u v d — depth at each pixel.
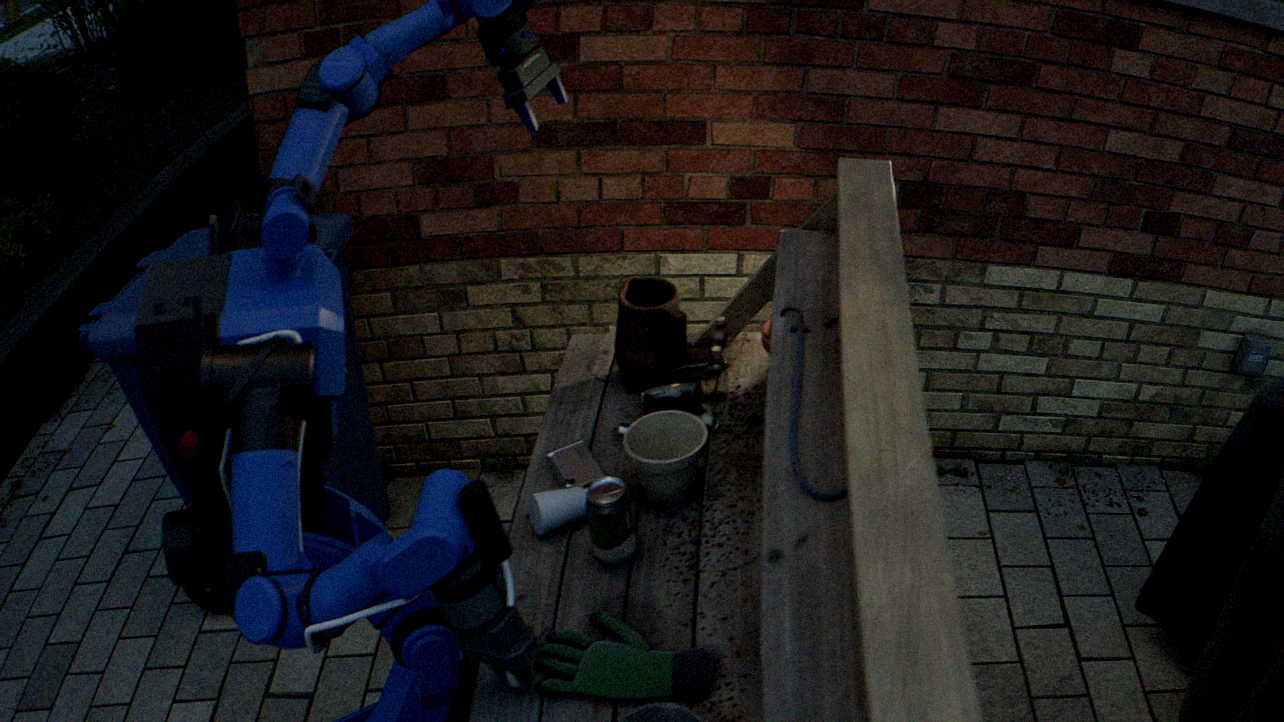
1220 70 2.115
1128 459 3.164
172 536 0.854
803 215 2.122
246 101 2.934
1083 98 2.092
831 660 0.905
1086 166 2.252
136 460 1.849
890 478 0.918
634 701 1.073
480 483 0.819
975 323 2.561
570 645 1.089
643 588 1.182
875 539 0.860
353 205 1.571
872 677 0.762
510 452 2.334
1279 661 1.913
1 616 1.368
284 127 1.328
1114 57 2.015
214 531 0.889
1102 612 2.700
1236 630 2.035
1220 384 3.007
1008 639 2.533
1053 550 2.802
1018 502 2.889
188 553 0.879
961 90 1.981
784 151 1.965
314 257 0.856
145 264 1.215
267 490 0.734
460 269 1.846
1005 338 2.634
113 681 1.475
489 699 1.000
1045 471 3.025
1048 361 2.751
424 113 1.495
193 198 2.466
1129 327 2.731
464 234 1.784
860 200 1.300
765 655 0.884
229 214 0.794
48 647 1.414
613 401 1.390
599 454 1.308
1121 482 3.110
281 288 0.787
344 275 1.567
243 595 0.716
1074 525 2.897
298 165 0.852
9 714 1.265
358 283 1.731
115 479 1.778
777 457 1.061
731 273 2.180
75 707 1.383
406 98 1.444
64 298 1.736
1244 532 2.162
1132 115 2.162
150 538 1.737
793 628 0.915
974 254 2.377
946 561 0.869
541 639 1.078
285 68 1.226
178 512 0.873
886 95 1.932
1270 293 2.756
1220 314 2.774
